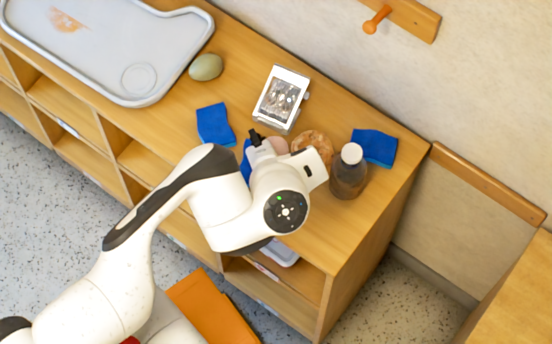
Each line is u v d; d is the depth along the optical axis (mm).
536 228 1895
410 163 1861
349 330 2519
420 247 2421
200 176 1310
